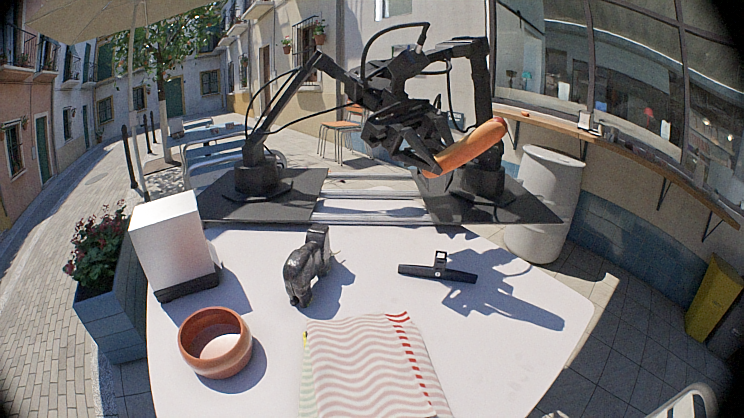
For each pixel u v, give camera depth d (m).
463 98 2.484
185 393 0.252
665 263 1.096
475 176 0.725
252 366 0.314
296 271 0.387
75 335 0.824
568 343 0.319
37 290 0.908
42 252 1.378
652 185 1.174
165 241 0.365
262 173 0.723
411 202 0.778
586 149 1.631
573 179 1.376
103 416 0.490
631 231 1.410
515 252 1.753
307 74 0.641
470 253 0.556
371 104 0.436
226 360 0.276
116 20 1.350
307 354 0.322
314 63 0.601
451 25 2.271
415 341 0.351
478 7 1.952
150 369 0.267
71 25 0.693
